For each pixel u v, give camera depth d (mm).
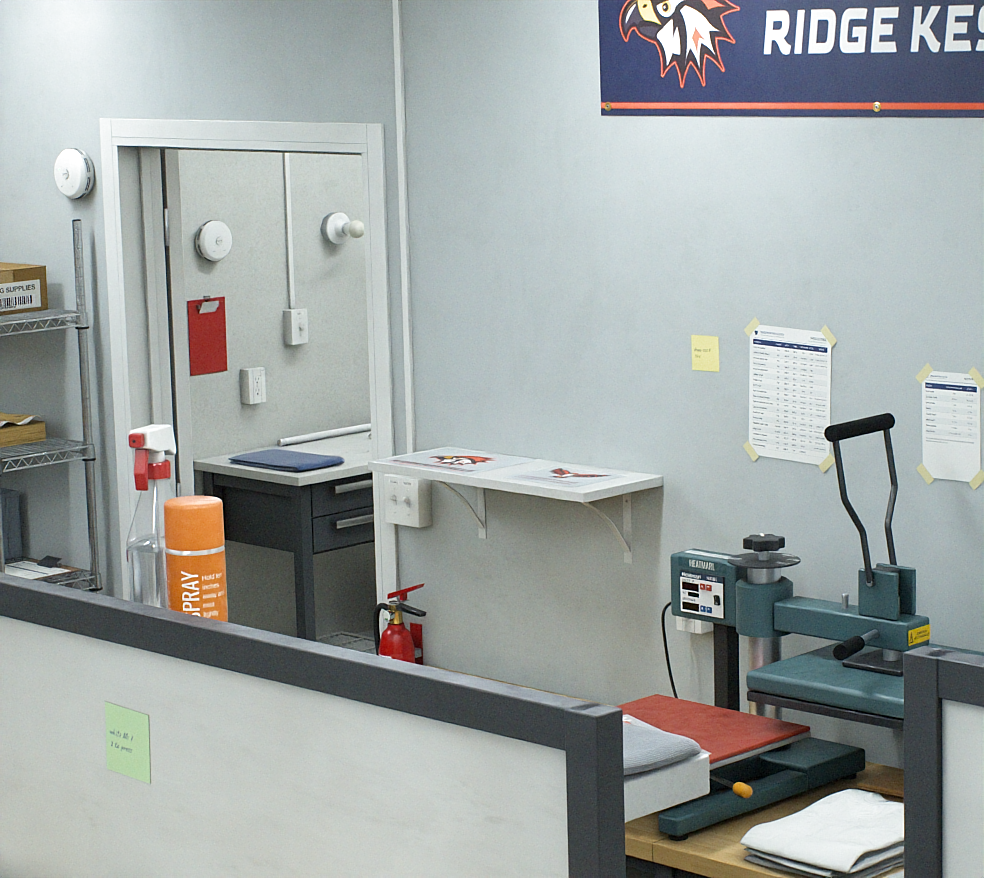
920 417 5428
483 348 6281
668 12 5747
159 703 2866
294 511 8675
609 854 2429
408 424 6475
